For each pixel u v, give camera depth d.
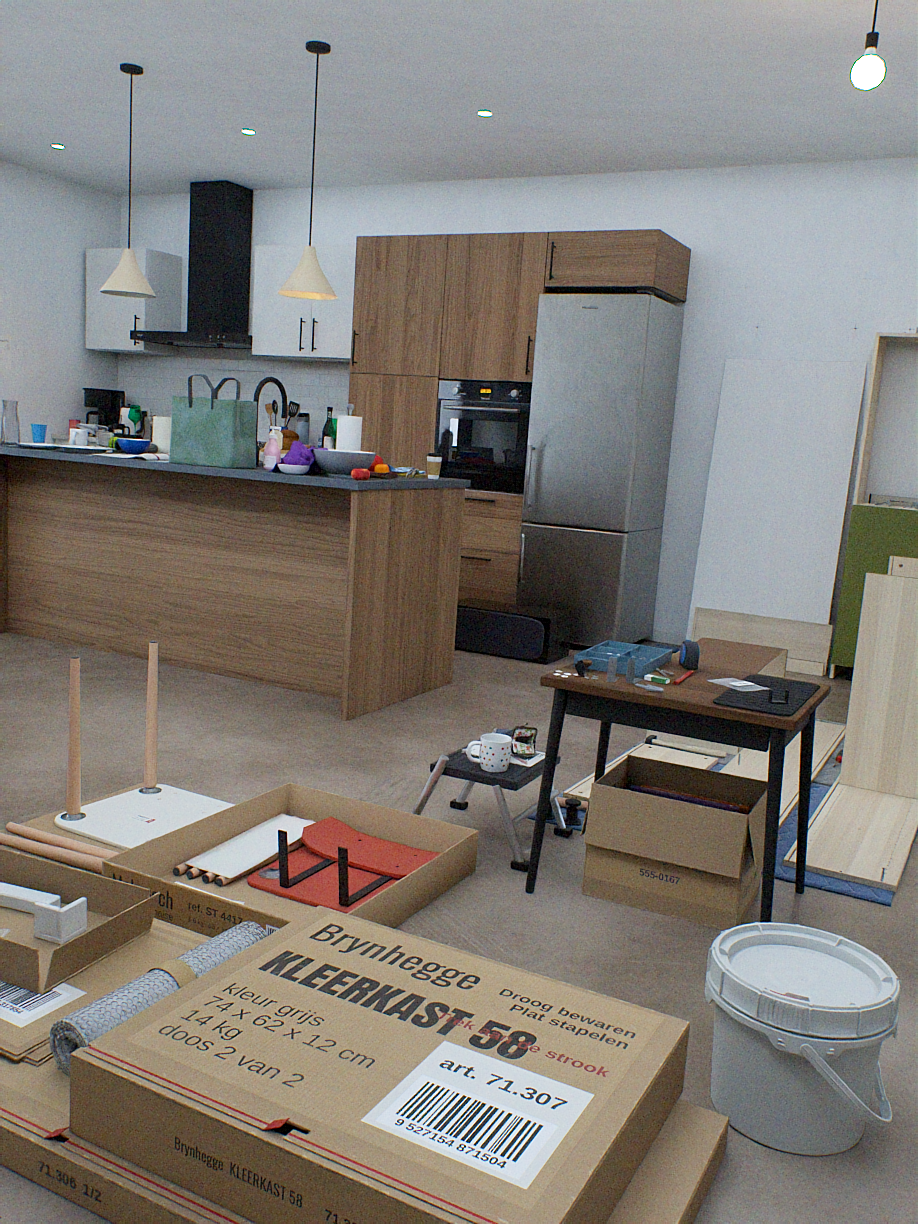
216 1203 1.478
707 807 2.551
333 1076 1.568
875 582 3.579
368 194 6.856
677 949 2.456
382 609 4.279
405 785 3.453
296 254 6.735
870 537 5.395
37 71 5.004
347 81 4.825
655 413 5.807
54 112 5.682
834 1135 1.762
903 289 5.500
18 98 5.471
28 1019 1.857
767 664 4.304
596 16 3.897
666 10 3.803
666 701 2.476
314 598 4.471
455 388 6.052
